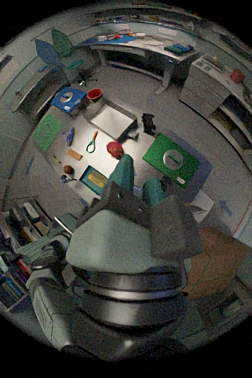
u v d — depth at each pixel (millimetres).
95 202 79
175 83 1488
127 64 1367
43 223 1435
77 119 705
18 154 1737
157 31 516
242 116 886
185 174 602
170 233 50
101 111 683
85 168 684
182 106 1473
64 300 75
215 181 1395
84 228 57
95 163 678
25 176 1767
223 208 1361
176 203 60
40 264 169
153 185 153
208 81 717
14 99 817
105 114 679
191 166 599
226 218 1345
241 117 890
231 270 556
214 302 485
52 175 1675
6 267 172
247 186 1295
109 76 1632
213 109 1049
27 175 1758
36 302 51
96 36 745
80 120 702
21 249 369
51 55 709
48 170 1689
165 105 1504
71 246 58
